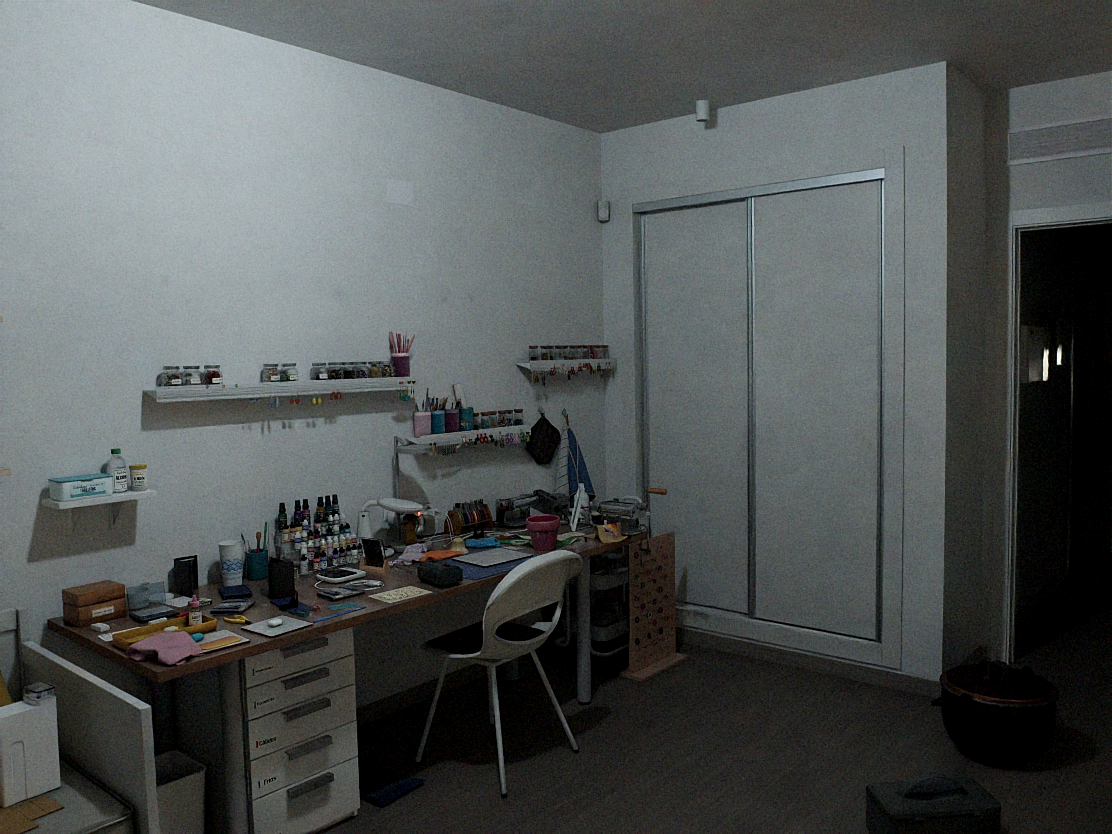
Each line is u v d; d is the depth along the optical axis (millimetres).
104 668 2910
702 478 4664
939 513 3832
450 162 4037
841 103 4002
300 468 3475
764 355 4351
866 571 4081
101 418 2886
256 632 2586
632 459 4861
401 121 3813
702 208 4568
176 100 3047
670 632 4470
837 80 3962
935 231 3772
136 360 2970
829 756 3342
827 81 3976
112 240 2897
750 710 3798
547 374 4435
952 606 3952
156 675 2279
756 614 4462
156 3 2946
